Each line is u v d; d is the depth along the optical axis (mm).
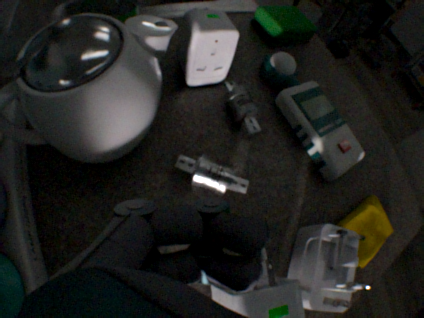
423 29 1805
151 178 201
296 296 114
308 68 307
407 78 2207
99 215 179
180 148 217
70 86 101
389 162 271
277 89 274
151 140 215
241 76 270
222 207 83
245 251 69
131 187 194
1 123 110
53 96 97
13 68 93
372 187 247
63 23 104
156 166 206
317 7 2314
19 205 143
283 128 251
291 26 285
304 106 235
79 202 179
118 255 52
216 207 83
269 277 127
